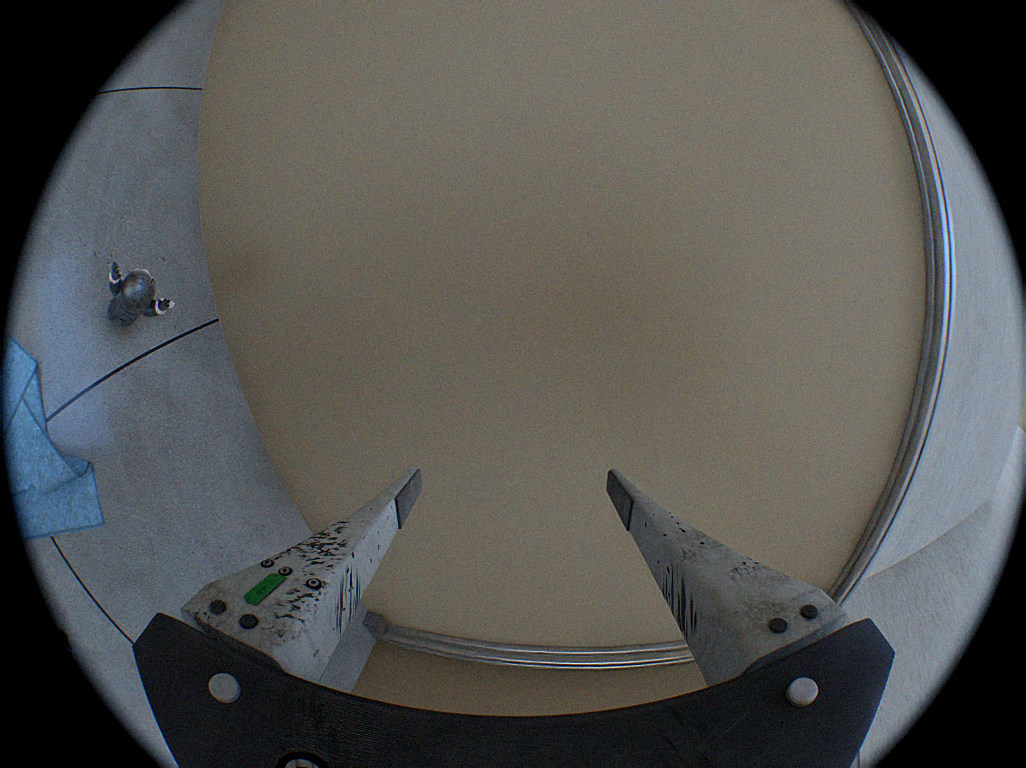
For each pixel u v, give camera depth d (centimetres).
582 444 37.3
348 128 26.9
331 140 27.6
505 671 56.7
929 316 20.0
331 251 33.1
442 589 54.3
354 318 36.0
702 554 7.9
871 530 33.1
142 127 15.2
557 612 51.6
